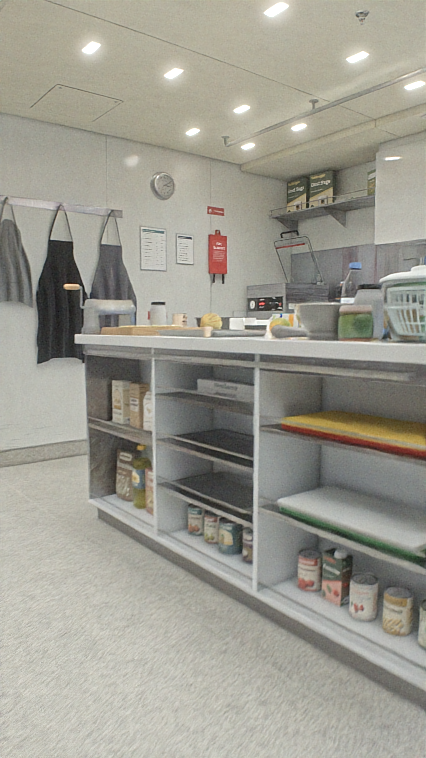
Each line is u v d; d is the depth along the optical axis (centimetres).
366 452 129.6
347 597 156.5
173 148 399.6
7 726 119.6
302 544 175.6
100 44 245.9
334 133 365.4
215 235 428.0
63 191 354.9
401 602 138.2
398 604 138.4
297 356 145.0
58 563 206.0
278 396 162.9
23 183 338.6
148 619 166.5
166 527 211.3
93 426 245.3
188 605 175.1
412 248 391.5
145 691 132.6
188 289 422.1
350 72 274.7
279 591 164.9
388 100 309.4
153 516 231.0
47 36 237.8
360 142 369.3
